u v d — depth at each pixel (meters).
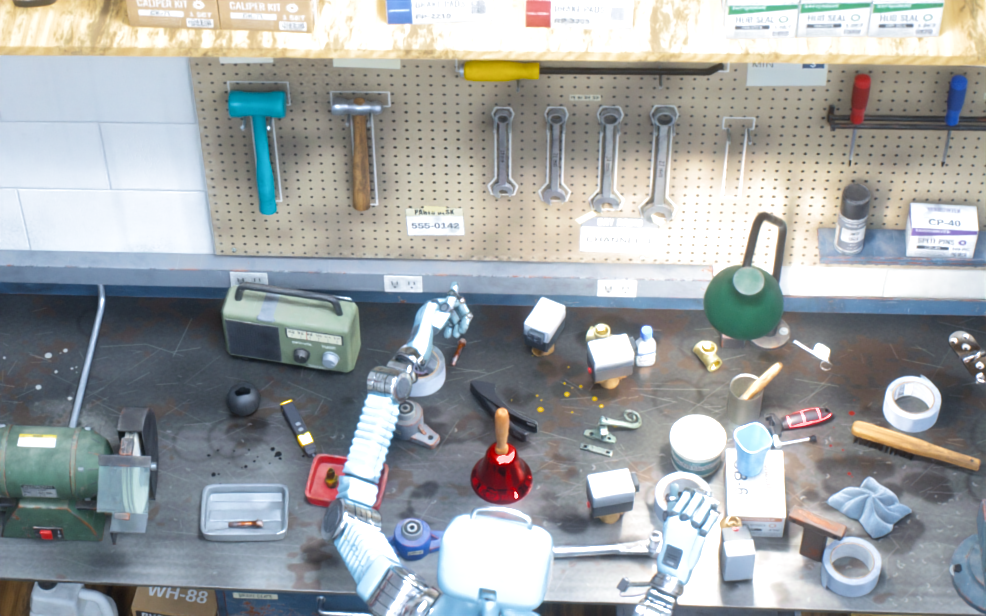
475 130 4.612
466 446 4.752
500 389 4.842
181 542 4.663
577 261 4.868
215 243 4.958
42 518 4.643
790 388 4.766
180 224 4.956
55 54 4.249
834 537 4.394
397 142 4.663
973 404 4.690
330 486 4.703
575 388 4.823
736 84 4.435
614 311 4.951
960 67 4.333
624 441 4.720
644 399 4.786
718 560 4.505
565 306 4.971
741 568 4.425
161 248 5.021
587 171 4.662
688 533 4.300
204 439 4.832
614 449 4.709
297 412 4.829
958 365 4.760
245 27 4.205
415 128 4.628
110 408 4.911
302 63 4.529
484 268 4.904
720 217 4.717
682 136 4.557
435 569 4.559
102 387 4.952
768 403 4.746
